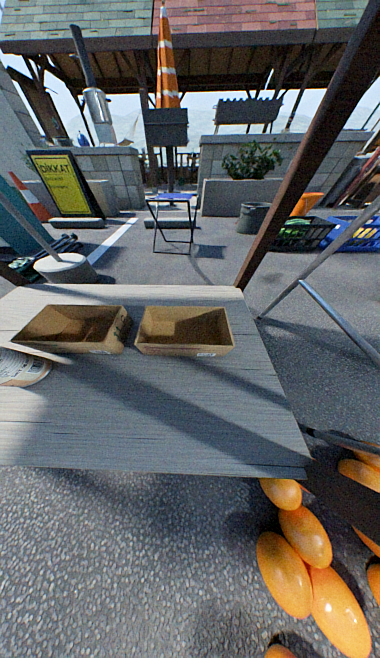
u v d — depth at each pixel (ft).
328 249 1.074
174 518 0.907
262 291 2.549
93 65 11.868
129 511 0.927
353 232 0.944
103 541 0.854
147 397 0.793
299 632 0.683
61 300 1.385
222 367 0.908
